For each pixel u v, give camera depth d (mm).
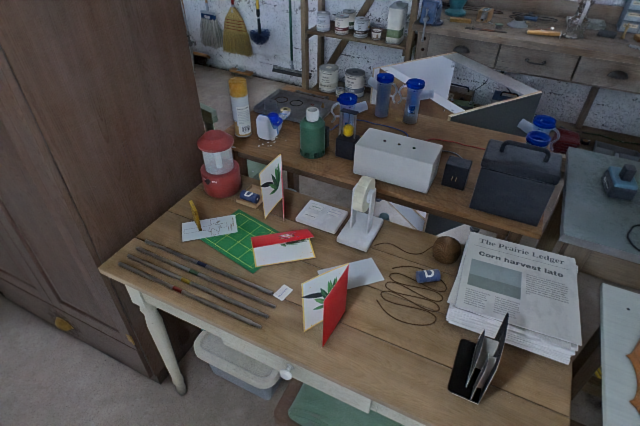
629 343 1016
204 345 1664
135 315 1482
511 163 1179
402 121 1742
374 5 3332
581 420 1663
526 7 2870
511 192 1216
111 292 1348
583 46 2366
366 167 1408
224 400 1707
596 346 1172
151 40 1196
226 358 1622
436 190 1379
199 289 1152
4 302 2068
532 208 1216
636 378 947
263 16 3825
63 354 1856
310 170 1474
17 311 2028
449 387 944
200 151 1540
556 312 1013
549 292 1060
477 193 1267
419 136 1649
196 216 1290
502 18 2773
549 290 1065
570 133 2823
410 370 976
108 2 1044
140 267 1211
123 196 1272
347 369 976
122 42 1113
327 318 974
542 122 1434
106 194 1212
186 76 1363
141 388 1741
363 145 1370
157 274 1192
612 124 3070
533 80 3133
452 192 1372
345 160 1510
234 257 1242
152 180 1363
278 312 1097
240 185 1492
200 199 1456
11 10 859
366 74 3705
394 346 1024
